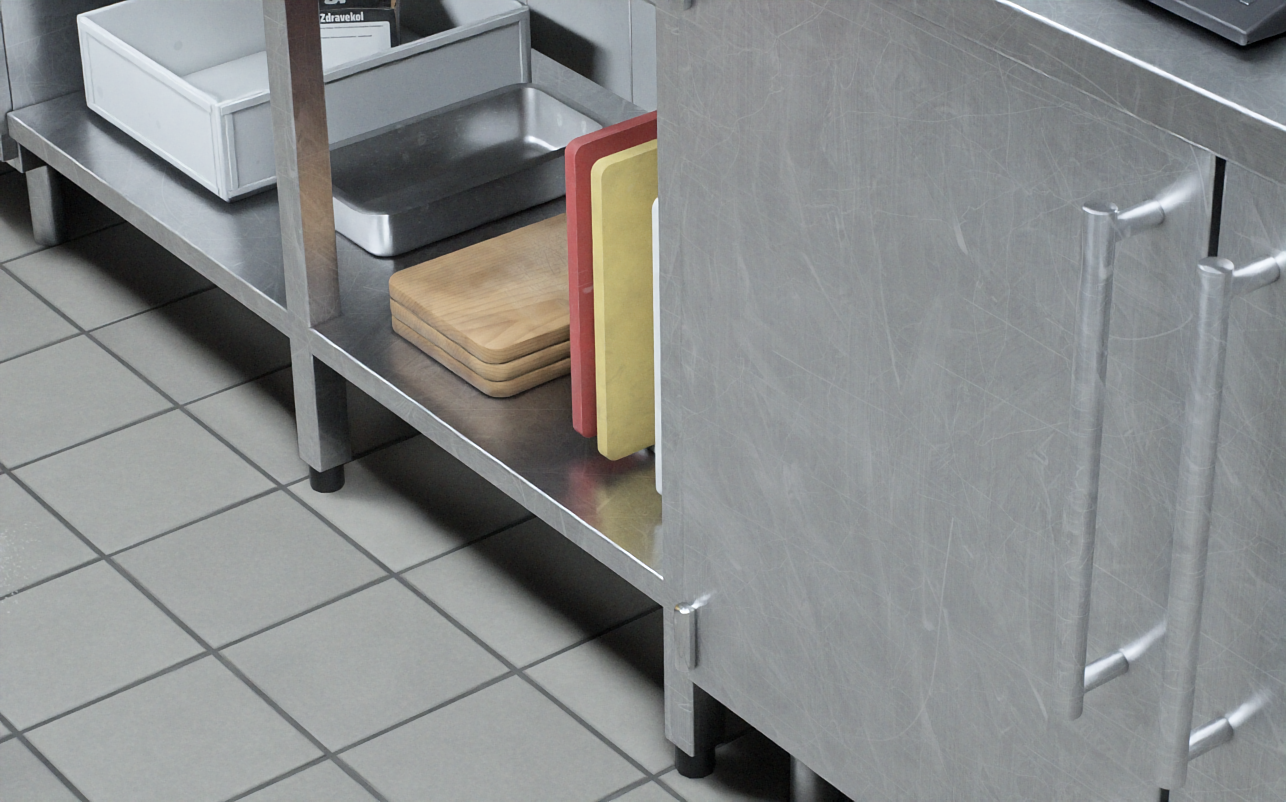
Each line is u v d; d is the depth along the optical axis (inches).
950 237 86.13
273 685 115.36
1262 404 78.29
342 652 117.08
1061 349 83.87
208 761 111.49
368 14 134.41
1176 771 82.28
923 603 92.80
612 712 113.62
